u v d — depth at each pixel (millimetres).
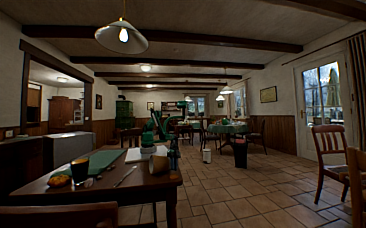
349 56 1846
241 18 1881
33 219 210
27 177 1439
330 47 2186
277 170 2213
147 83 5303
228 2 1593
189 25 2021
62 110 5276
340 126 1356
